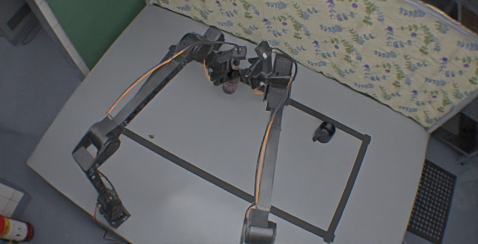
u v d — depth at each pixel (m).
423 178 2.038
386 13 1.037
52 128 1.396
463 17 1.671
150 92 0.867
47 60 2.446
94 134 0.803
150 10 1.708
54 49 2.495
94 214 1.136
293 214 1.253
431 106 1.296
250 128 1.410
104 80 1.509
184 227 1.226
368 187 1.299
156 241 1.199
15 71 2.404
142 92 0.868
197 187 1.297
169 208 1.257
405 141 1.391
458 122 1.998
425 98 1.271
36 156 1.334
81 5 1.542
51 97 2.290
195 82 1.506
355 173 1.326
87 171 0.787
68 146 1.360
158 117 1.427
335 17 1.186
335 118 1.437
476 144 1.980
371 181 1.311
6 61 2.454
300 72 1.539
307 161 1.349
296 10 1.268
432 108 1.299
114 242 1.856
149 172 1.319
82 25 1.645
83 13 1.592
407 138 1.398
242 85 1.502
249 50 1.590
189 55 0.917
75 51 1.844
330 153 1.365
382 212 1.252
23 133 2.155
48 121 2.202
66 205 1.942
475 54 0.926
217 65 1.049
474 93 1.040
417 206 1.953
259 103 1.463
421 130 1.417
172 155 1.353
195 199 1.275
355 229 1.224
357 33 1.201
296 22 1.331
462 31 0.866
